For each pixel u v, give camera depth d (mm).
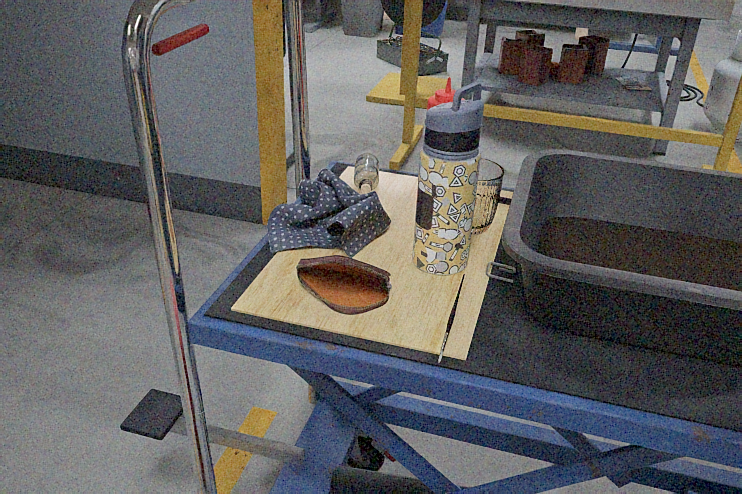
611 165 980
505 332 798
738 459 674
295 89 1113
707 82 4002
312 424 1348
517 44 3212
